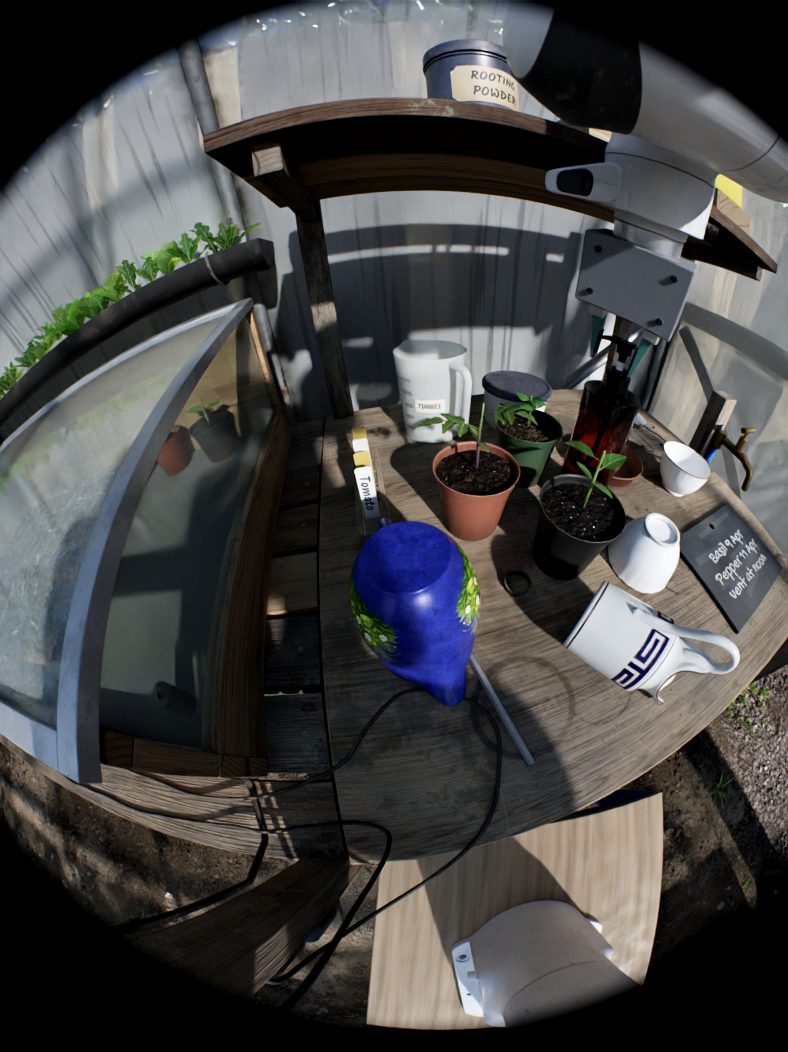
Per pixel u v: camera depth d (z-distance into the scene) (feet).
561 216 1.435
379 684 0.808
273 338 1.927
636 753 0.555
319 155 0.444
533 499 1.289
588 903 0.386
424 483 1.399
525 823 0.487
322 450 1.676
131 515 0.412
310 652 0.881
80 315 0.920
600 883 0.445
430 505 1.300
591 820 0.681
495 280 2.308
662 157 0.183
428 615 0.571
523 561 1.075
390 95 0.853
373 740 0.691
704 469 1.143
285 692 2.059
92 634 0.264
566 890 0.466
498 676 0.800
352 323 2.041
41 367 0.907
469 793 0.571
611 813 0.677
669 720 0.592
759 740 1.465
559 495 0.943
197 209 0.969
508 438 1.168
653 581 0.875
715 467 2.253
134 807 0.404
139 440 0.484
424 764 0.639
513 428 1.227
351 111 0.259
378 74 0.658
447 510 1.086
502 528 1.189
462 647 0.678
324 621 0.958
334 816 0.530
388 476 1.449
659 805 0.626
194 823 0.432
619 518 0.855
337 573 1.090
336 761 0.646
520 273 1.878
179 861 1.177
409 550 0.639
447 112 0.281
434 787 0.591
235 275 1.217
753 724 1.659
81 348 1.042
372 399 2.561
